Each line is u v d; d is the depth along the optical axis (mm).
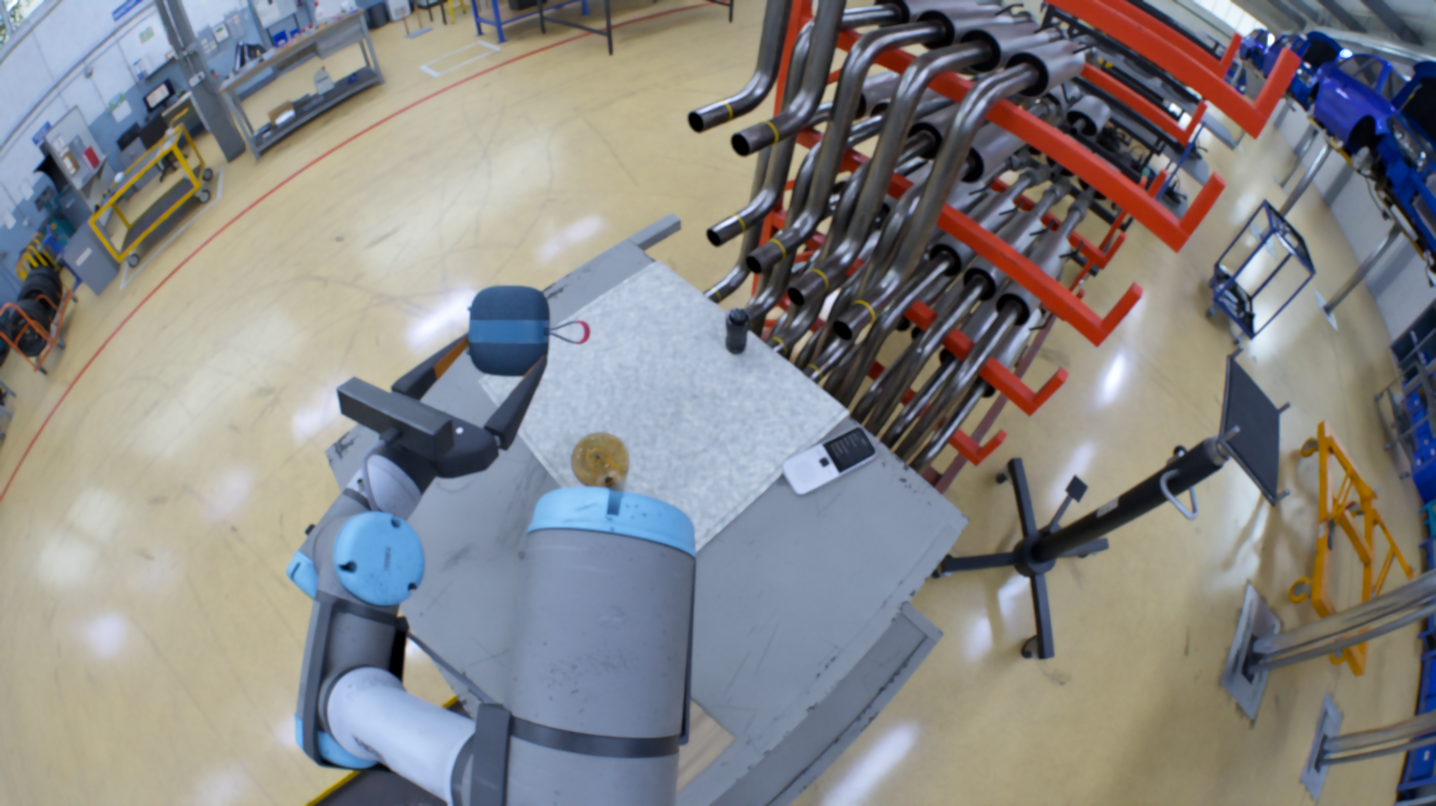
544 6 4133
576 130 2947
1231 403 640
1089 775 1097
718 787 452
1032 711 1272
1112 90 925
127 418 1650
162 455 1571
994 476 1762
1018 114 629
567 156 2770
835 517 636
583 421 693
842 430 705
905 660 890
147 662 998
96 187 2513
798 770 771
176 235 2620
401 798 565
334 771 1034
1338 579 1293
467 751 157
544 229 2399
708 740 476
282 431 1726
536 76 3493
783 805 725
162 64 2741
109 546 1223
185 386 1809
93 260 2058
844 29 739
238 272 2291
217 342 1981
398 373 1916
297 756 1025
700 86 3331
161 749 793
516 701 154
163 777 714
